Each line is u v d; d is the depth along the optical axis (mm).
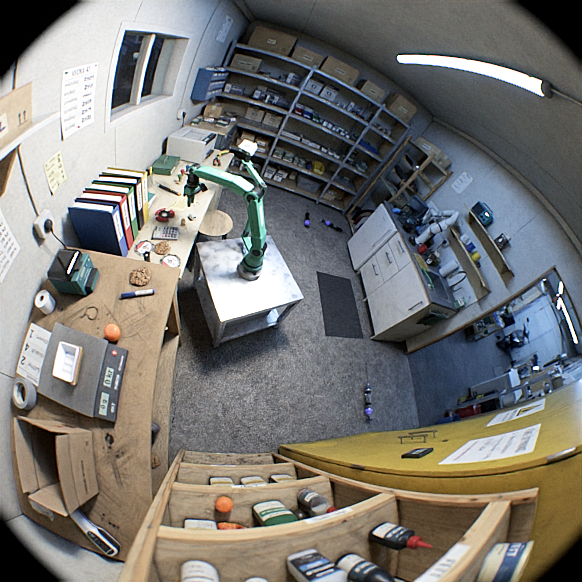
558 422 207
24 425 139
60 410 323
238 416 1370
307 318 2084
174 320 1068
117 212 625
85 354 437
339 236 3091
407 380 2257
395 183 3030
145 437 452
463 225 1879
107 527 187
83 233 615
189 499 434
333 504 601
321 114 2334
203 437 1182
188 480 684
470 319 1711
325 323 2143
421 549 225
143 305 654
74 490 156
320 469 832
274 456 1193
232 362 1562
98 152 556
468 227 1816
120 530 209
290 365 1761
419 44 506
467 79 548
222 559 179
